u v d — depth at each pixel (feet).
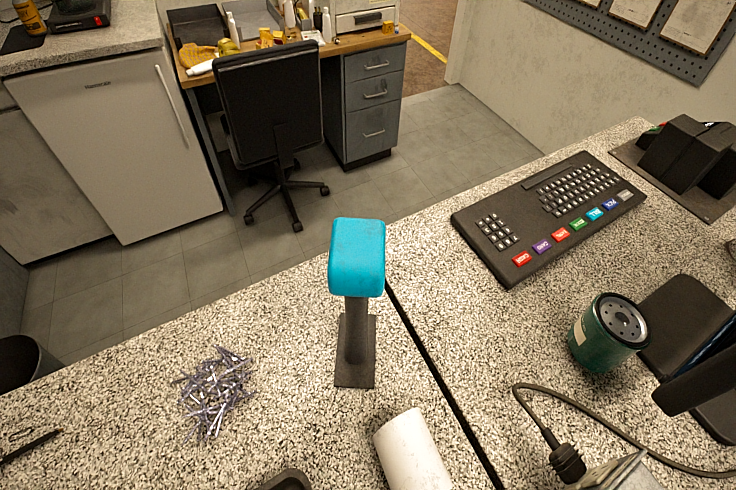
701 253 2.073
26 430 1.346
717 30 4.601
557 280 1.904
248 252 5.853
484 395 1.506
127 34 4.088
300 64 4.217
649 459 1.374
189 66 4.561
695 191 2.416
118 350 1.561
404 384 1.523
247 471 1.296
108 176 4.845
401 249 1.996
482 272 1.918
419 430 1.218
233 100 4.092
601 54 6.196
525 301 1.812
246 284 5.461
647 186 2.449
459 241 2.052
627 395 1.529
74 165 4.539
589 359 1.507
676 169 2.348
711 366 0.972
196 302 5.224
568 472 1.148
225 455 1.326
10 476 1.244
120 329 4.904
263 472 1.297
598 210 2.157
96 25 4.126
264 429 1.388
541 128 7.839
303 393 1.482
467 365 1.587
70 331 4.855
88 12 4.085
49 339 4.770
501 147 8.047
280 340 1.626
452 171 7.414
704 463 1.370
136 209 5.366
